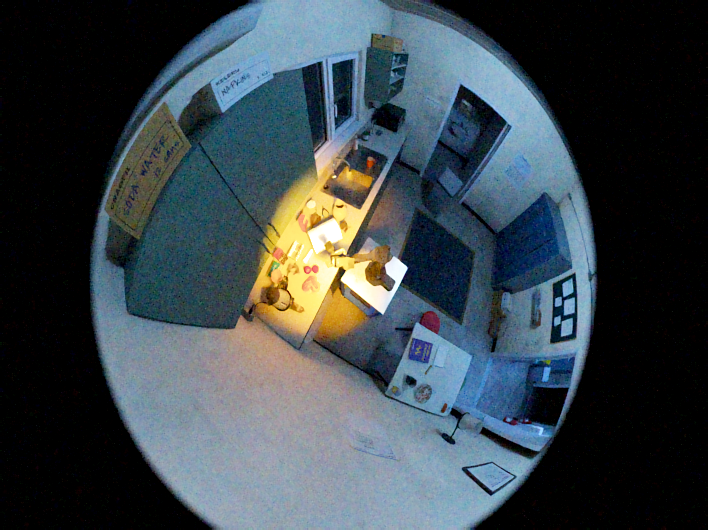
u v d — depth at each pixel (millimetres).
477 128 2051
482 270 2360
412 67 1080
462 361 1352
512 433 427
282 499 130
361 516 131
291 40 312
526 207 1412
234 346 631
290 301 1347
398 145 1848
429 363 1374
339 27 369
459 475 264
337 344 2135
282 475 199
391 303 2257
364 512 145
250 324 1058
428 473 323
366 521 114
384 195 2690
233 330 766
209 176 328
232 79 203
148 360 143
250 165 465
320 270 1427
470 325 2137
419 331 1454
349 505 166
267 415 387
